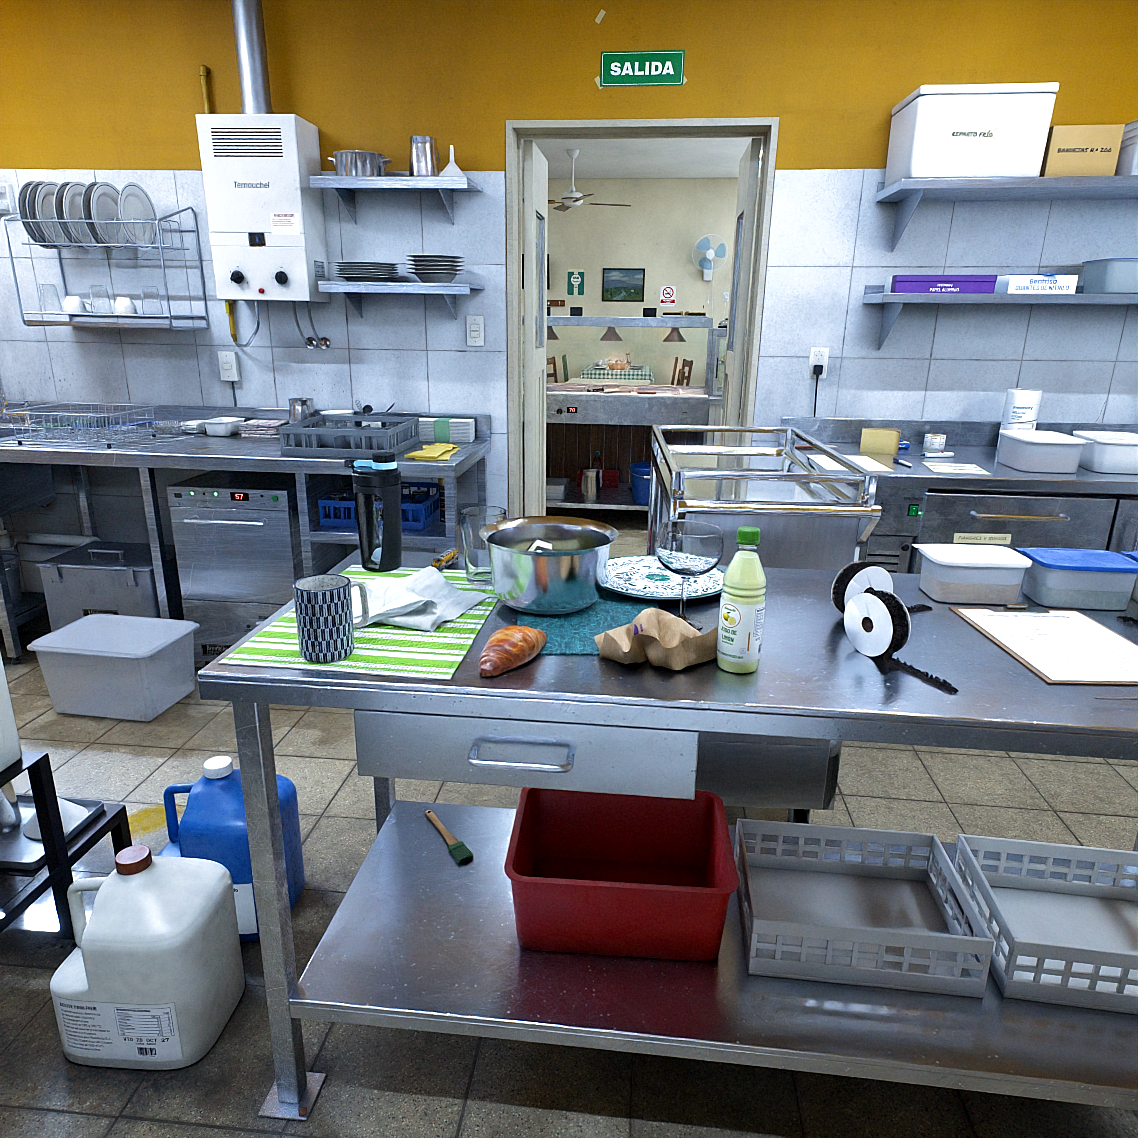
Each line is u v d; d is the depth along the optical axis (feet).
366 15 9.763
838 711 3.582
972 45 9.206
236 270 10.055
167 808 6.153
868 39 9.291
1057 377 10.120
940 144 8.614
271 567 9.918
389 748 3.899
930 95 8.494
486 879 5.532
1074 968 4.836
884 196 9.369
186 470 11.737
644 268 34.071
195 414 11.423
